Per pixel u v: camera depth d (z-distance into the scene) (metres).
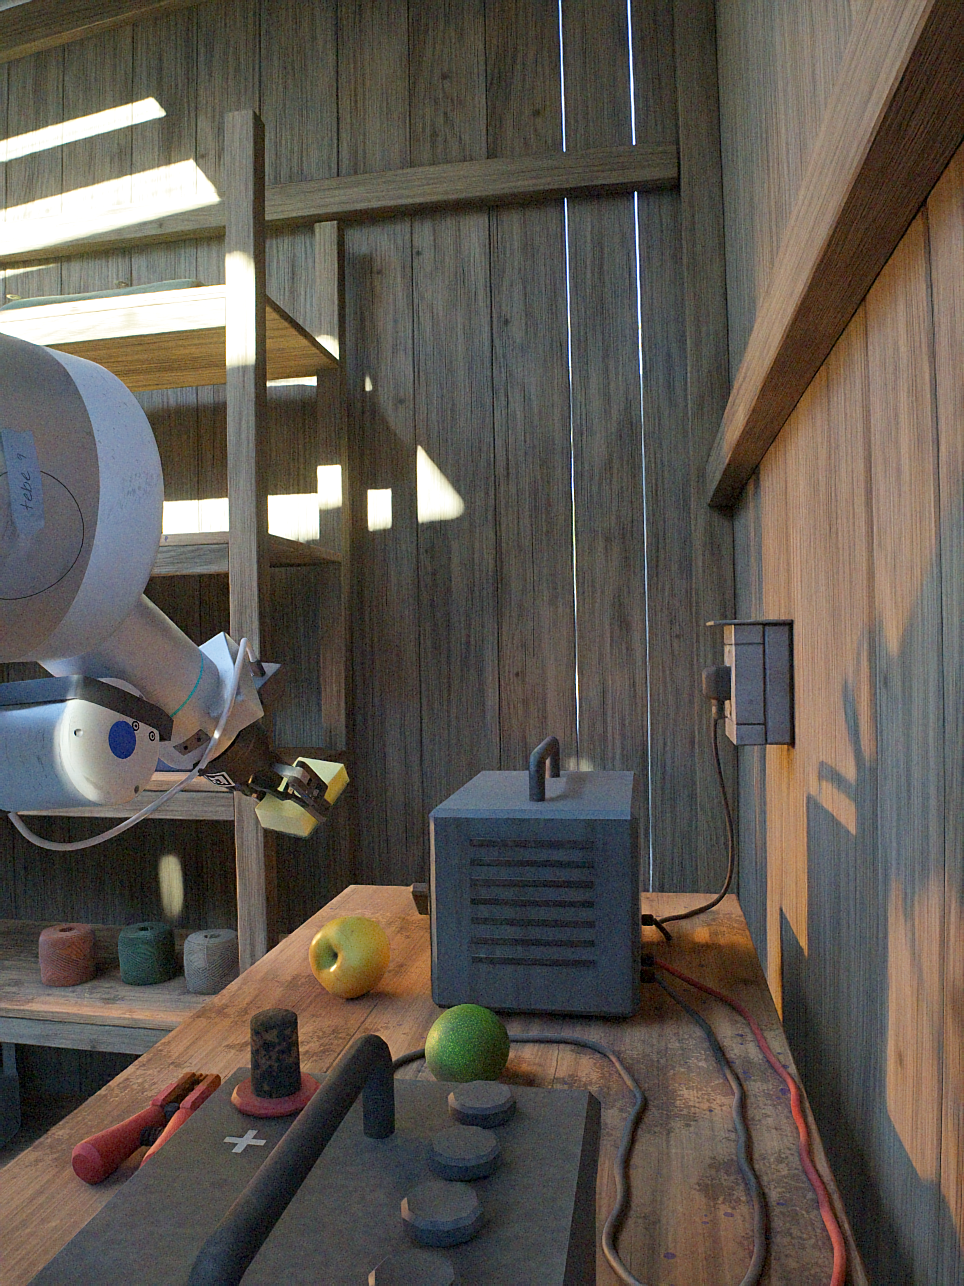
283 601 1.840
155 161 1.884
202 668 0.825
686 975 0.809
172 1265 0.222
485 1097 0.295
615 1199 0.508
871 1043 0.648
